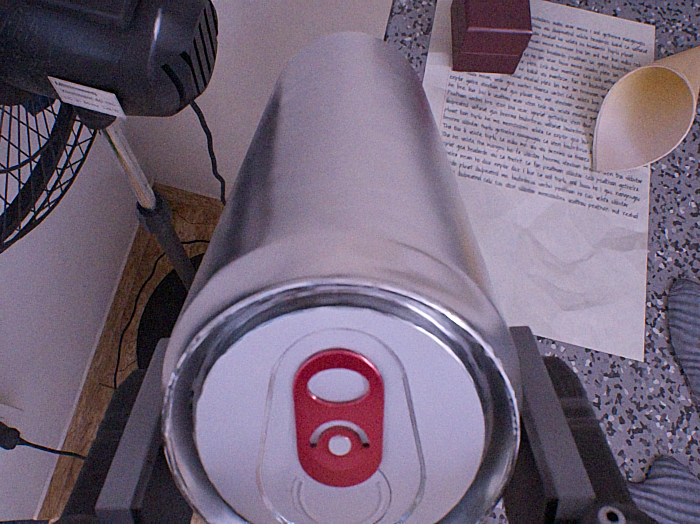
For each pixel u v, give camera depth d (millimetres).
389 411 85
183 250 876
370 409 84
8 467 1029
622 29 555
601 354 461
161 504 91
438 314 79
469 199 496
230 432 87
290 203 88
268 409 85
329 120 117
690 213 501
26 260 947
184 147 1217
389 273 76
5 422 905
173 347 85
